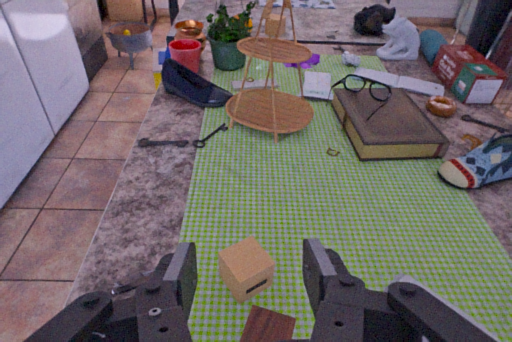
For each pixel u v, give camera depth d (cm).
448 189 82.2
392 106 99.2
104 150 234.4
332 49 144.6
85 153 231.3
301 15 175.6
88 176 214.6
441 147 88.8
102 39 328.4
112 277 62.1
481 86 109.3
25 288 157.5
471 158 81.7
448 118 106.5
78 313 10.5
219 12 116.0
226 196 78.1
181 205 75.8
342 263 14.3
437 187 82.6
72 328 9.8
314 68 129.8
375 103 100.2
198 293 60.2
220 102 105.0
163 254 66.2
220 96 104.7
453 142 97.0
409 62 137.2
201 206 75.6
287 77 123.4
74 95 263.6
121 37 309.5
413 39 134.7
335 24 167.1
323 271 12.9
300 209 75.9
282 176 83.8
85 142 240.3
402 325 11.0
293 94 114.3
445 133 100.3
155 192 78.6
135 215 73.2
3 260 168.1
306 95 110.6
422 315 10.0
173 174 83.3
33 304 152.0
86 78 282.4
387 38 155.2
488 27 129.7
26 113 206.7
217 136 95.2
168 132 96.2
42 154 224.1
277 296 60.3
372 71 127.6
